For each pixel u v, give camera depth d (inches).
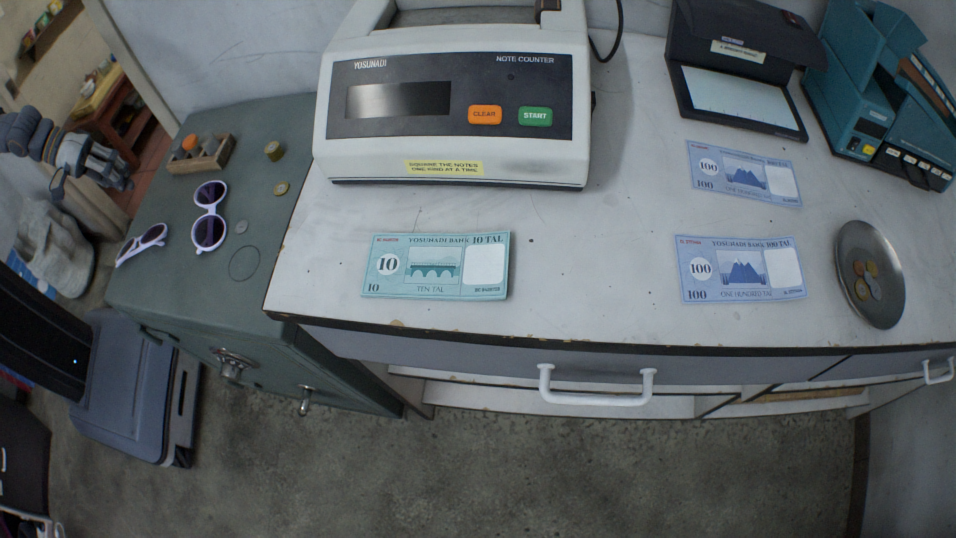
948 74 12.68
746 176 17.31
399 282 16.69
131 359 39.75
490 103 15.72
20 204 50.05
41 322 31.26
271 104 30.30
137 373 38.82
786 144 17.98
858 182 16.54
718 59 19.16
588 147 15.46
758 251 15.66
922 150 13.42
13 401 44.51
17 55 37.21
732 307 14.90
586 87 15.11
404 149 16.53
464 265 16.64
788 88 19.83
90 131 59.13
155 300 23.79
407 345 18.51
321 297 17.02
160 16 22.53
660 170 17.89
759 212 16.48
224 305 22.94
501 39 15.42
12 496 29.70
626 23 22.53
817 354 14.08
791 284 14.65
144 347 40.23
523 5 18.29
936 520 13.91
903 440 25.18
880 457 28.75
